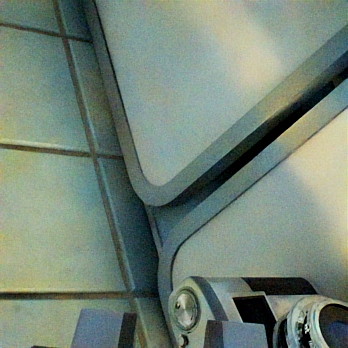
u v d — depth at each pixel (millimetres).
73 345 92
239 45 517
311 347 370
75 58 644
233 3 525
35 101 596
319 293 444
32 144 574
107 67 627
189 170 541
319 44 466
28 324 496
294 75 476
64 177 574
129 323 98
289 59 483
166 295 549
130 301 554
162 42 580
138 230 587
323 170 455
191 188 545
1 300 494
